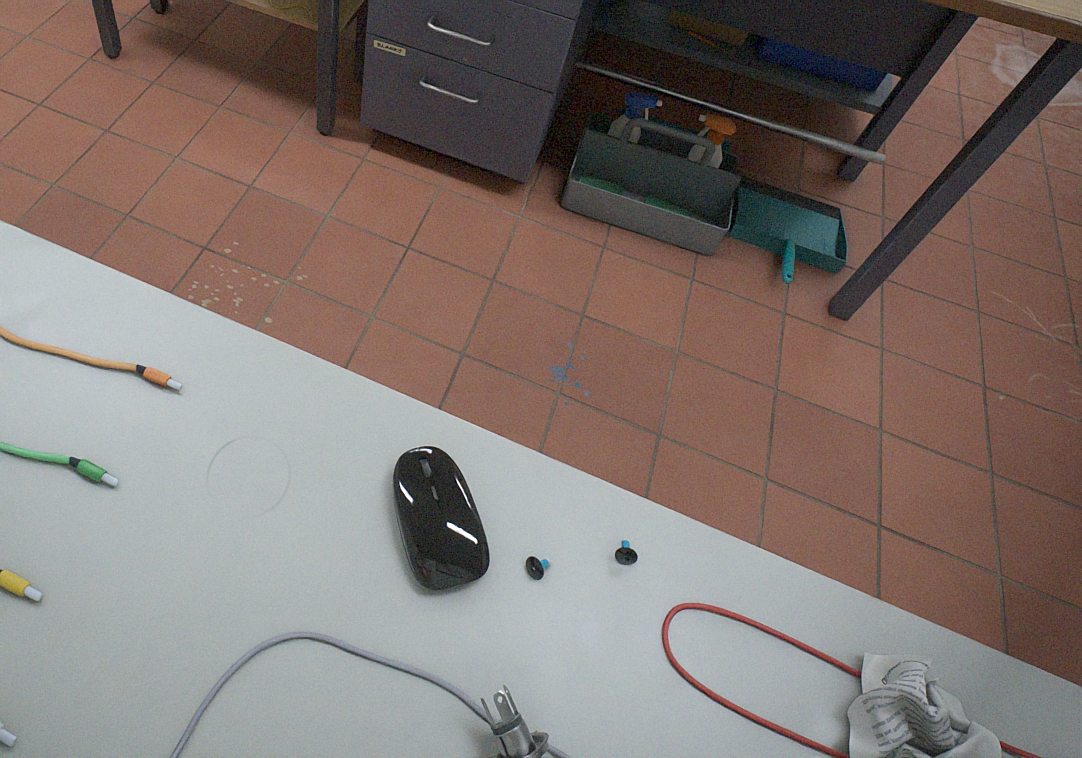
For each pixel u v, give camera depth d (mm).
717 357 1677
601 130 2032
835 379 1661
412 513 615
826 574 1403
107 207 1836
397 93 1829
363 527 627
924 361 1703
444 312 1707
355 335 1656
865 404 1627
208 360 713
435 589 591
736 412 1597
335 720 543
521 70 1644
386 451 669
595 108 2163
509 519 639
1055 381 1692
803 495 1495
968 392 1661
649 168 1895
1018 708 574
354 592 596
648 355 1670
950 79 2345
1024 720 569
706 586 615
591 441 1537
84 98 2062
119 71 2138
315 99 2118
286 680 556
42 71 2119
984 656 595
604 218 1890
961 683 582
